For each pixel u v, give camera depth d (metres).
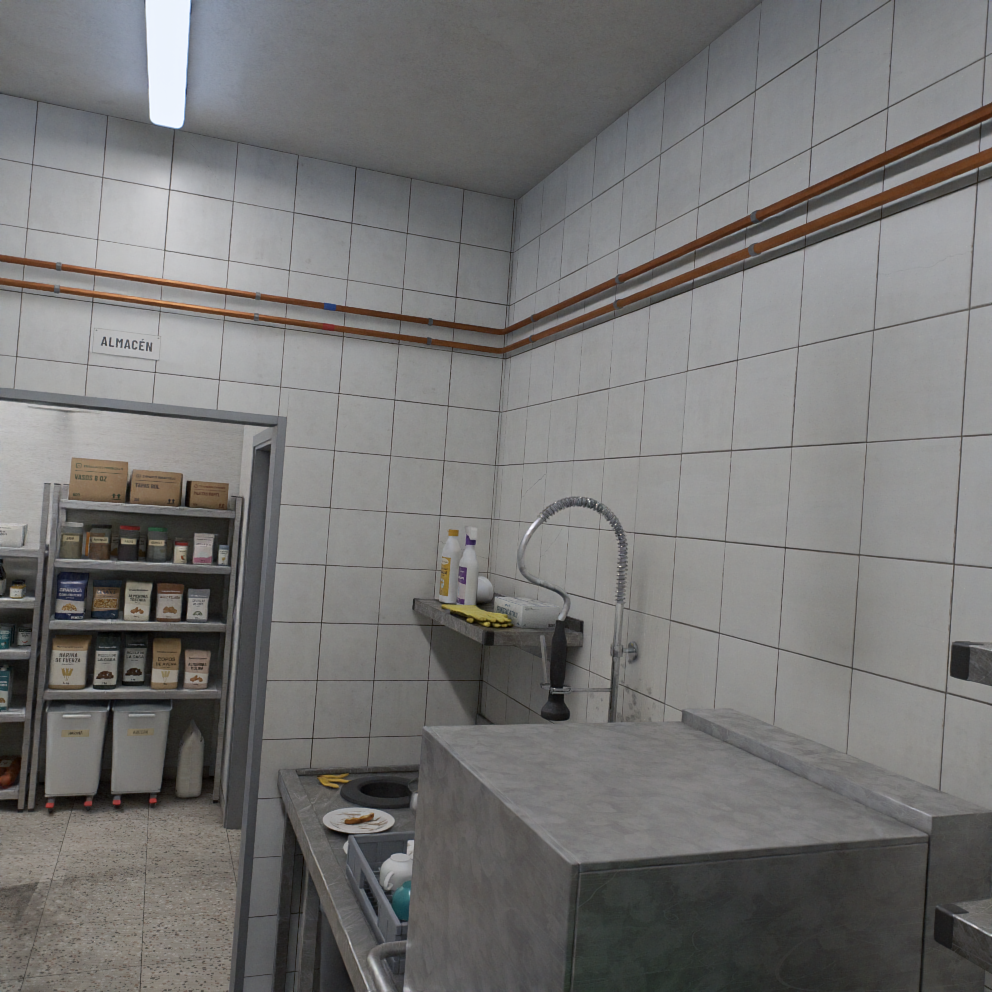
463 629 2.611
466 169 3.058
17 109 2.732
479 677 3.280
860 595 1.555
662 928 1.084
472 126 2.711
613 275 2.535
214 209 2.939
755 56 1.969
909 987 1.224
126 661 5.150
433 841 1.526
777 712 1.737
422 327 3.194
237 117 2.769
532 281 3.115
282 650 3.026
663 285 2.190
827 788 1.430
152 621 5.128
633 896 1.070
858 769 1.457
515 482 3.123
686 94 2.233
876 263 1.579
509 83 2.422
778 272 1.836
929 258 1.468
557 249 2.928
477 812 1.338
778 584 1.762
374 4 2.085
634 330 2.395
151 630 5.069
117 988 3.220
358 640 3.119
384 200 3.141
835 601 1.611
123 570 5.474
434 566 3.216
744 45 2.012
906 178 1.528
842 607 1.594
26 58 2.479
